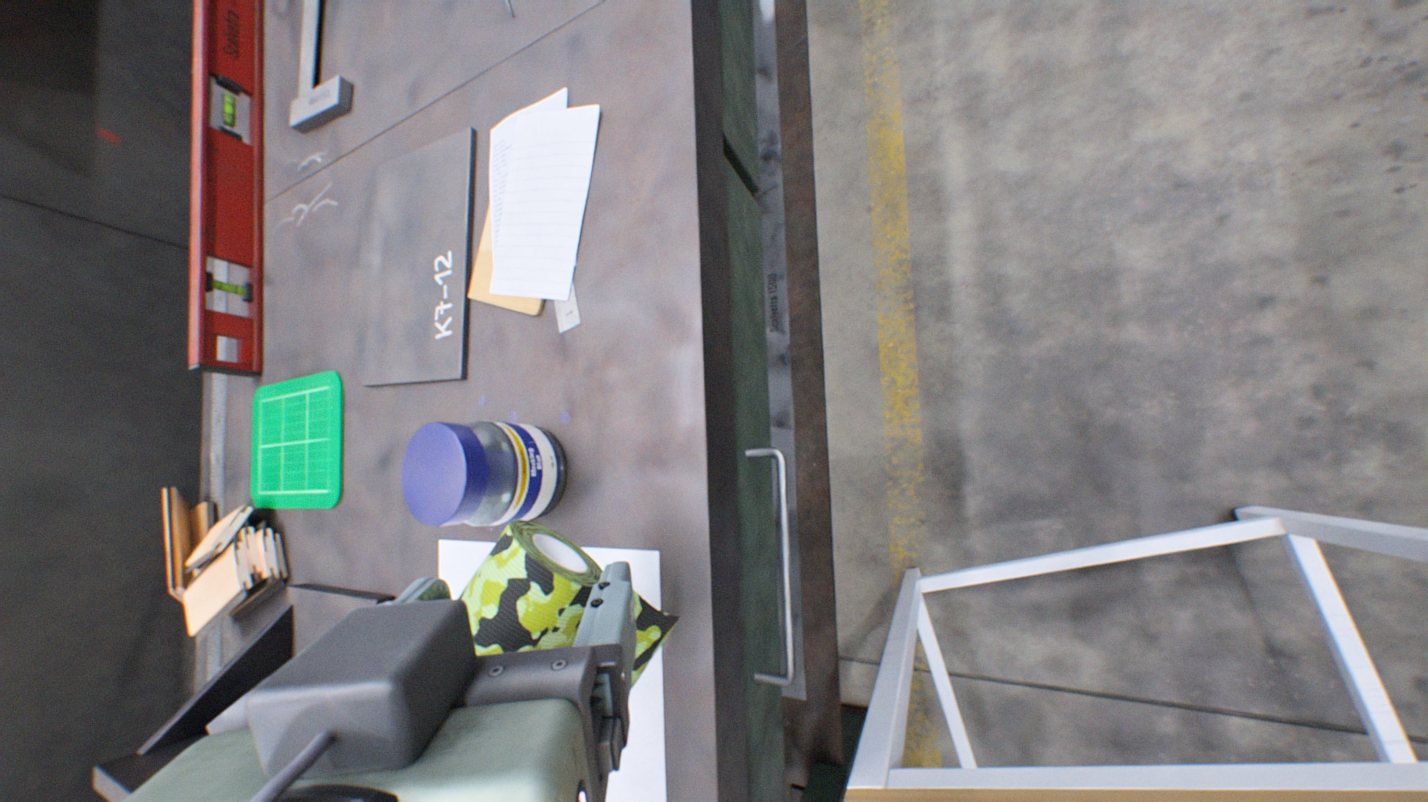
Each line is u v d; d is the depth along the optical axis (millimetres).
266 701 95
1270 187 776
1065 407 888
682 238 289
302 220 500
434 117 404
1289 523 650
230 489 554
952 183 988
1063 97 907
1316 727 734
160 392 607
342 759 99
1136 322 847
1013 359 928
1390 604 704
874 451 1038
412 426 402
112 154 582
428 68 410
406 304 402
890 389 1028
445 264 381
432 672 110
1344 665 639
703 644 272
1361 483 721
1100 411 865
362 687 97
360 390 440
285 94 528
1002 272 942
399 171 414
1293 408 756
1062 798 262
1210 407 799
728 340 316
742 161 517
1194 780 252
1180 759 800
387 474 416
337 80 454
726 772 276
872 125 1065
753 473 493
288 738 97
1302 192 760
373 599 393
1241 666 772
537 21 352
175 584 506
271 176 536
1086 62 893
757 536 493
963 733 829
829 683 858
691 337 283
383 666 102
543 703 117
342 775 100
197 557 488
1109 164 872
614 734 141
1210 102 813
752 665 460
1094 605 859
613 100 317
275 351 517
